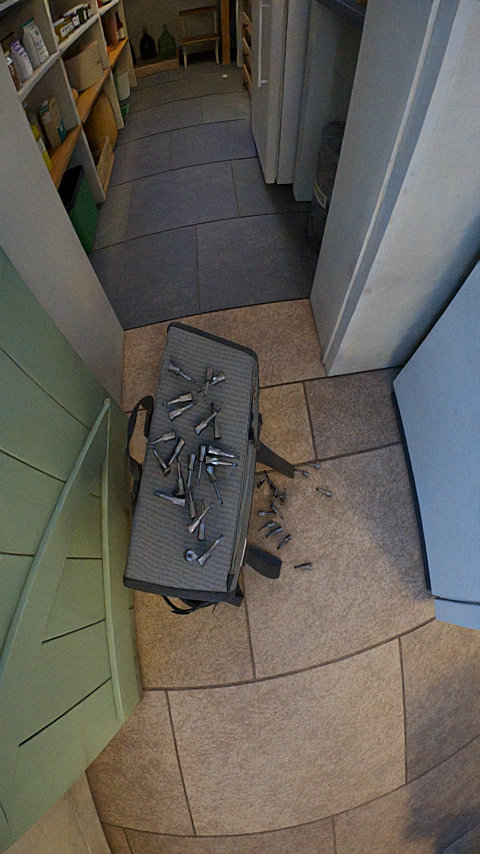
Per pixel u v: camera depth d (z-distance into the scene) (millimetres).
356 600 901
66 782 312
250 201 1406
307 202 1412
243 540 571
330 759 732
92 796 638
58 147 976
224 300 1222
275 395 1104
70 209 1076
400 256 638
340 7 470
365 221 628
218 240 1323
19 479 428
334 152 889
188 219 1369
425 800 624
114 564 748
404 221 548
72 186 1232
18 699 276
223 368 579
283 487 1011
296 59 872
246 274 1263
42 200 551
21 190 458
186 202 1409
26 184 474
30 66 589
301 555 947
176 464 526
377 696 797
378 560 937
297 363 1142
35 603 391
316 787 697
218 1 1791
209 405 560
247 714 792
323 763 728
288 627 880
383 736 746
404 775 682
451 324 679
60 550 505
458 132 357
